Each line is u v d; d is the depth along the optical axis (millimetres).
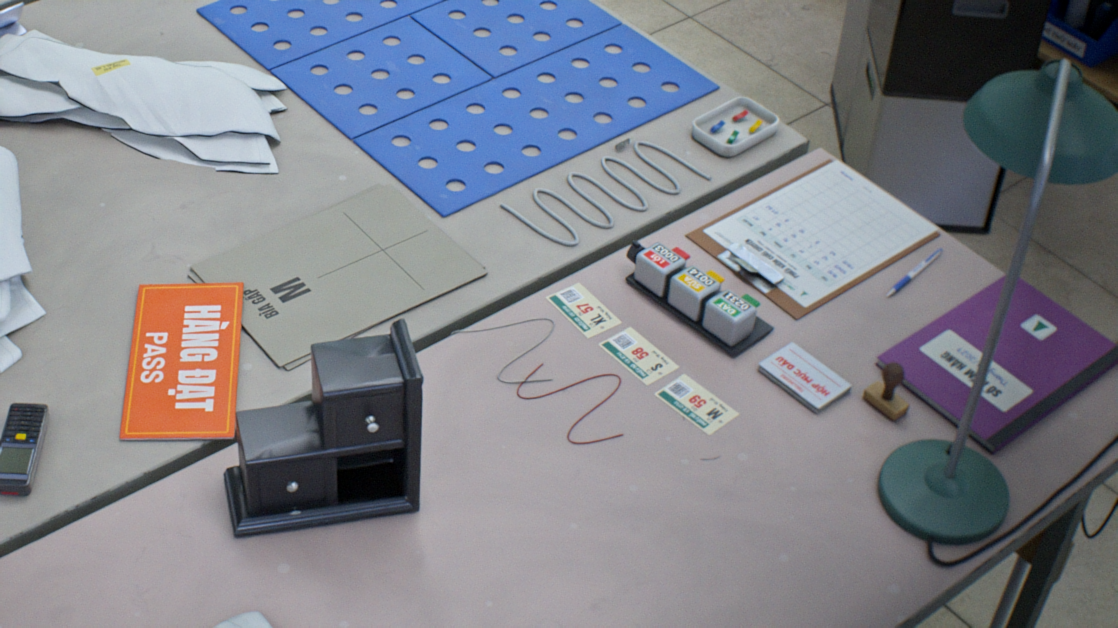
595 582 2026
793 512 2095
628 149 2689
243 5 3048
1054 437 2166
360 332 2382
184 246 2545
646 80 2824
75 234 2576
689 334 2355
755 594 1998
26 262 2420
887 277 2429
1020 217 3874
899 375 2178
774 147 2680
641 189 2609
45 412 2255
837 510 2093
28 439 2218
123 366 2350
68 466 2208
